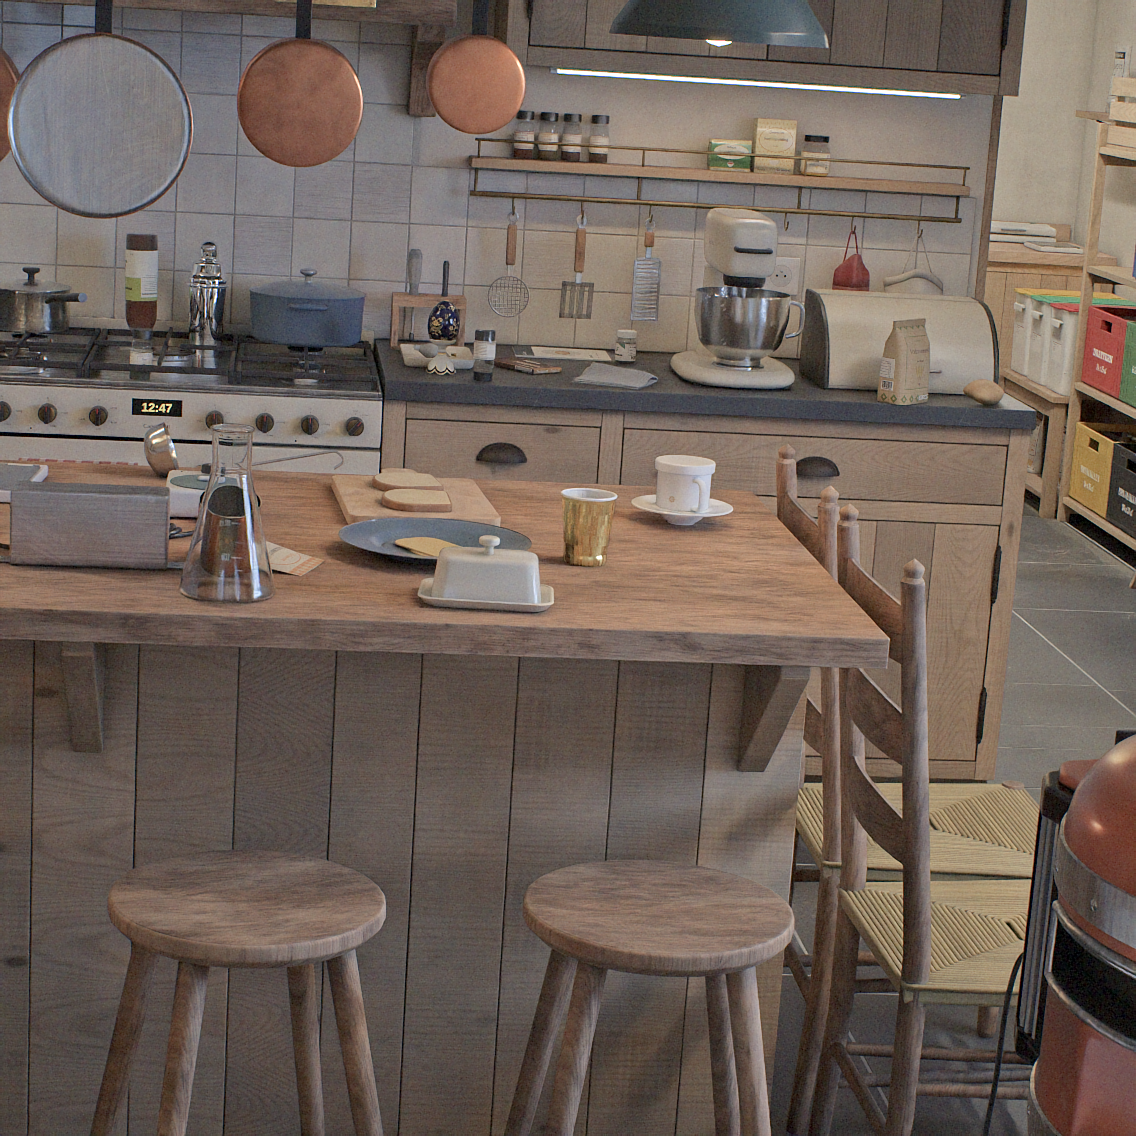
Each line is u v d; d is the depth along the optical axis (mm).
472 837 3420
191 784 3361
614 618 3119
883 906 3538
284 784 3375
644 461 5134
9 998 3401
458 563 3115
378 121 5496
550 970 3037
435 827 3411
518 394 5047
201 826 3376
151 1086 3451
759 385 5184
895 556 5237
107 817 3359
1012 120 9900
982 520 5240
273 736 3358
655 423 5119
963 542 5246
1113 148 8508
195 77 5433
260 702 3346
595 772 3418
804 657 3100
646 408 5081
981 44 5277
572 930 2838
